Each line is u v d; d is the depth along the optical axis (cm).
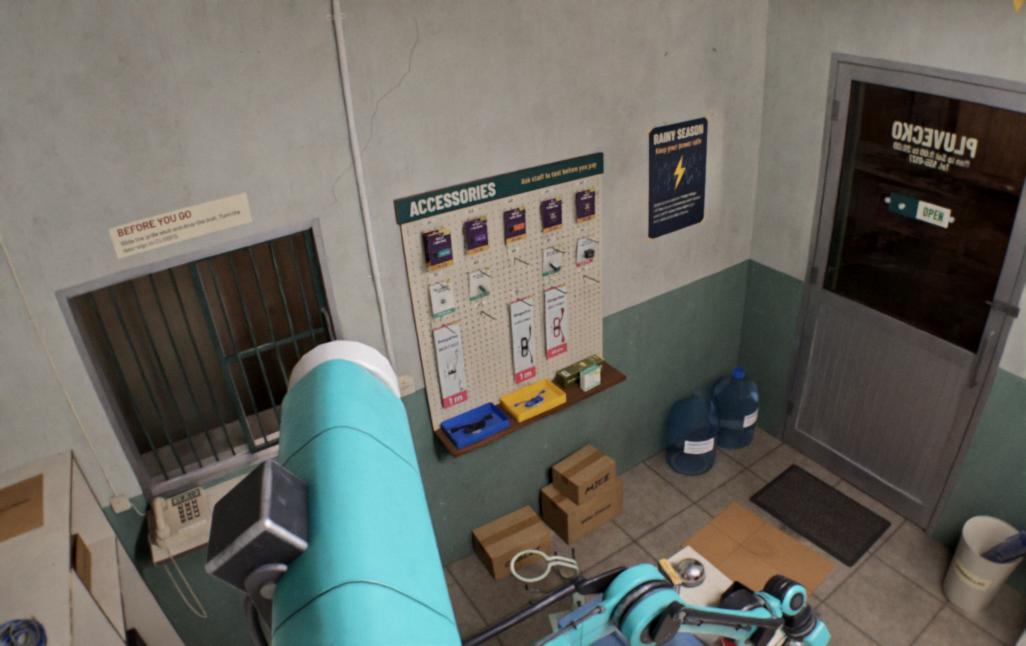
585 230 251.0
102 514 177.7
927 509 269.3
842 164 263.5
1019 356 215.7
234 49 158.1
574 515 281.0
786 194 293.0
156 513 176.8
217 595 215.8
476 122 208.9
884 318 266.1
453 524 272.8
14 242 141.8
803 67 262.7
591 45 222.9
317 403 39.9
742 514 296.9
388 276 211.5
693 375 334.4
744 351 348.0
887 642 224.8
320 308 204.9
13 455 157.8
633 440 325.1
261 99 167.5
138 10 140.4
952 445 250.9
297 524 30.3
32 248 145.0
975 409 237.2
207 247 173.6
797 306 307.2
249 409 364.3
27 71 130.3
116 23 138.5
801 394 320.8
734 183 296.5
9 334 147.9
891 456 282.5
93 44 137.2
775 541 279.7
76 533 169.1
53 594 119.9
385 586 27.6
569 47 218.1
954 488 254.2
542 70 215.5
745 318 340.3
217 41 154.8
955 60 205.4
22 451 159.1
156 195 160.1
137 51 144.1
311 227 191.2
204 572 209.4
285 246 342.9
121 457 178.3
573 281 257.3
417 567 31.1
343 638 24.3
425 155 203.0
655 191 267.8
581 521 286.2
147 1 140.8
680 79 253.0
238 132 167.2
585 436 301.4
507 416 250.9
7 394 152.1
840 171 265.3
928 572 252.3
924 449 265.5
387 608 26.4
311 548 29.5
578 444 300.7
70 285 154.1
